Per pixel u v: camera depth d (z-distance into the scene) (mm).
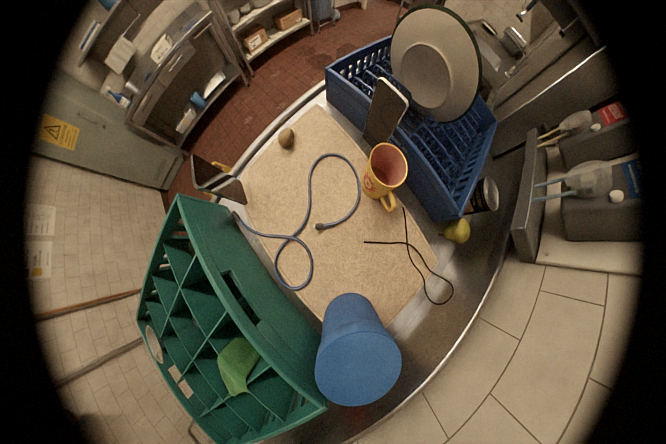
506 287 150
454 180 326
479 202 229
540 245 107
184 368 169
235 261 233
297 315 294
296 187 326
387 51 305
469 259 255
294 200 325
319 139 334
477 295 184
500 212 224
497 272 169
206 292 222
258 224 321
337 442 157
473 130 265
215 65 1007
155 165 887
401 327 309
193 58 738
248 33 887
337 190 326
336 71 267
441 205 260
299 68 1310
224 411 175
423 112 294
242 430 169
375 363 160
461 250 298
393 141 324
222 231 248
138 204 739
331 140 334
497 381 79
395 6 1482
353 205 324
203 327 170
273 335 193
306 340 252
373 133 289
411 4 931
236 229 304
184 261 207
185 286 181
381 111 223
